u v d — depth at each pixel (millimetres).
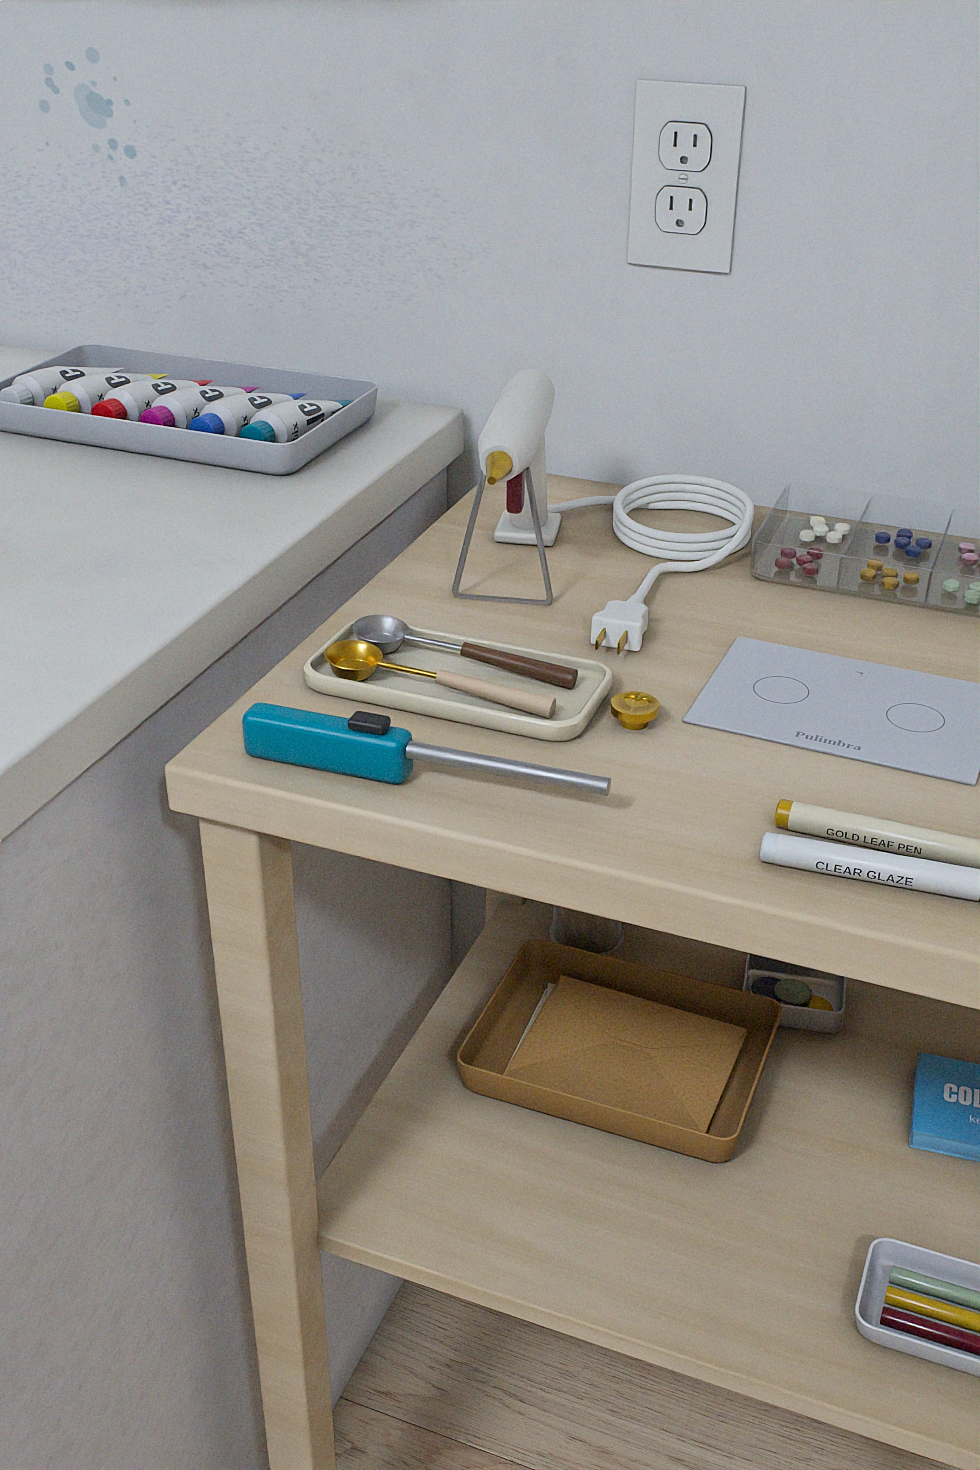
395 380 1128
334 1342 1269
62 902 764
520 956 1154
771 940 669
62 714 722
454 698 811
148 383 1053
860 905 664
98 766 770
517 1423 1290
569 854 695
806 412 1023
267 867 791
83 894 780
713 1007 1130
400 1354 1347
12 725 713
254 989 827
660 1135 1011
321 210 1086
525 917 1239
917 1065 1093
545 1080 1067
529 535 988
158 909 855
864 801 735
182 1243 966
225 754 768
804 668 847
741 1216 974
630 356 1051
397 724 795
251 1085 867
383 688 803
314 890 1050
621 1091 1058
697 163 968
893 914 658
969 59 888
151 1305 943
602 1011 1120
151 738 812
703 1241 956
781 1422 1292
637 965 1142
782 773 756
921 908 662
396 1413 1297
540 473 961
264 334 1152
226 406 1008
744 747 777
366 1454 1264
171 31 1065
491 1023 1111
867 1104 1060
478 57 994
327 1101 1149
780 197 964
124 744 789
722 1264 941
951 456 1001
